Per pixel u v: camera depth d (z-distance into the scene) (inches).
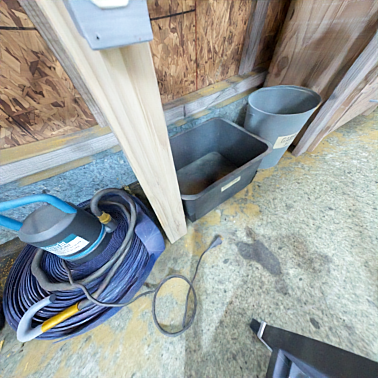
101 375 18.96
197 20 28.54
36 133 25.47
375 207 29.09
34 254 24.64
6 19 19.43
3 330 22.24
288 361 13.00
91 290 21.30
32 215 18.52
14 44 20.35
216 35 31.77
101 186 32.13
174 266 24.50
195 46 30.57
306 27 30.59
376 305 21.38
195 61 32.12
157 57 27.97
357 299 21.64
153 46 26.83
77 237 19.51
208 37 31.09
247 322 20.34
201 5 27.80
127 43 6.15
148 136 10.76
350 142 39.72
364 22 26.30
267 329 16.45
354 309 21.09
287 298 21.60
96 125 28.84
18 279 23.20
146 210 28.39
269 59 43.78
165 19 25.95
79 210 19.90
